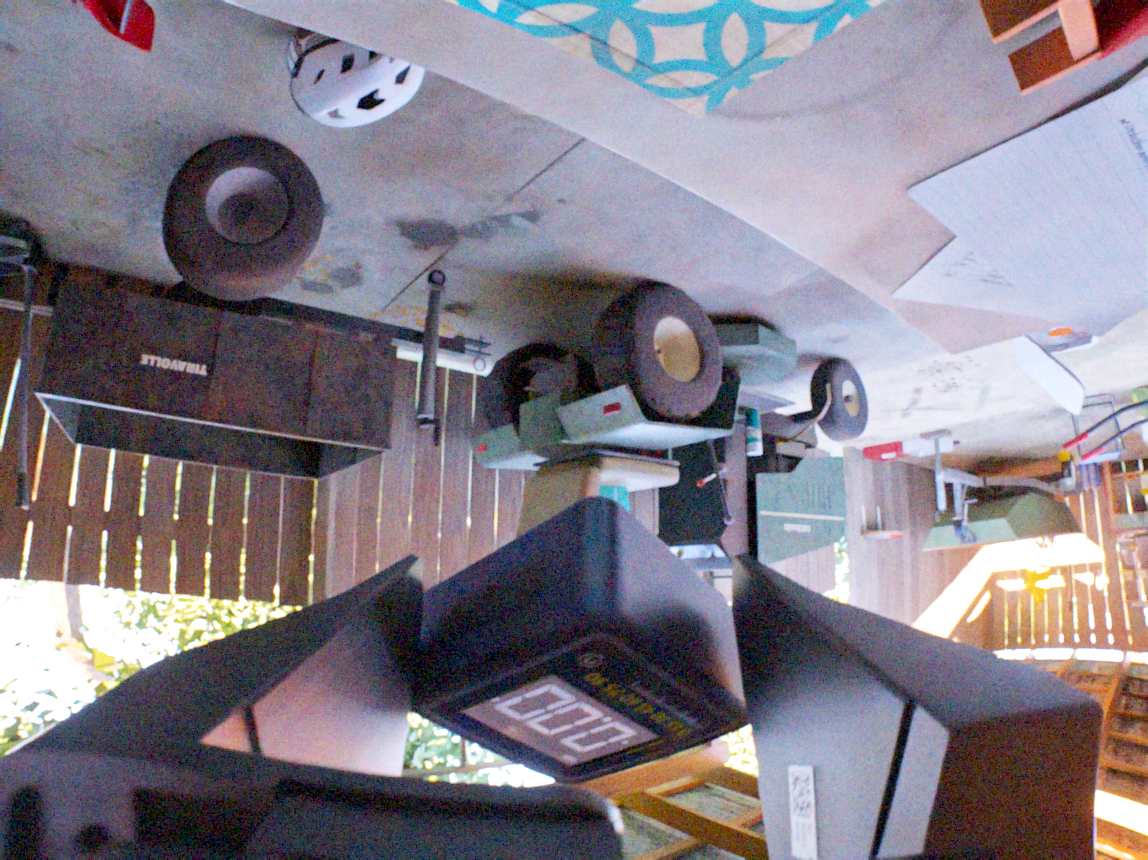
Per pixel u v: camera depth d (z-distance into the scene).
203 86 1.103
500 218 1.756
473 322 2.511
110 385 1.138
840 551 6.879
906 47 0.179
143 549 1.983
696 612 0.120
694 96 0.218
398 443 2.739
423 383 1.954
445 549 2.782
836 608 0.090
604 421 2.013
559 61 0.205
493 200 1.664
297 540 2.384
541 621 0.102
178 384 1.247
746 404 2.517
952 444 4.580
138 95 1.092
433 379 1.968
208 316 1.313
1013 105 0.197
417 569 0.124
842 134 0.235
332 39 0.906
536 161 1.493
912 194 0.270
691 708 0.113
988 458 5.479
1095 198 0.244
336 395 1.487
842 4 0.163
